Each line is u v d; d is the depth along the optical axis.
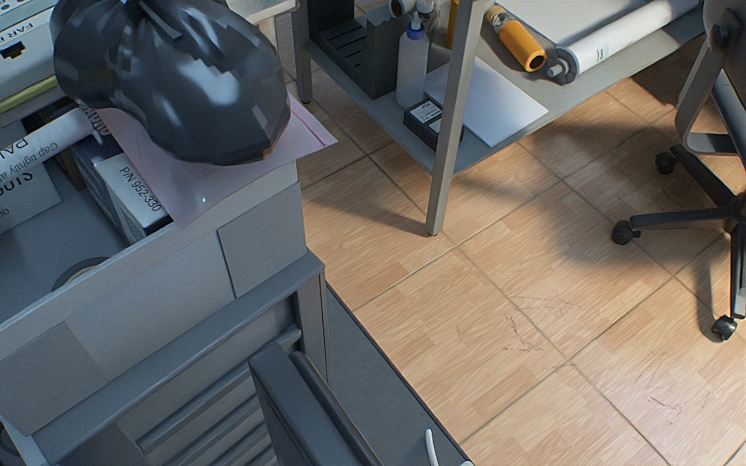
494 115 1.627
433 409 1.400
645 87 2.053
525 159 1.850
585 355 1.486
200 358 0.338
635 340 1.512
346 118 1.933
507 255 1.648
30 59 0.309
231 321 0.349
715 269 1.638
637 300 1.578
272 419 0.283
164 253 0.289
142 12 0.263
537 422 1.389
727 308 1.569
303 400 0.255
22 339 0.262
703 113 1.992
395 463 0.585
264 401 0.279
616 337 1.516
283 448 0.303
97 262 0.343
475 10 1.128
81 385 0.309
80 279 0.266
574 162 1.848
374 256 1.636
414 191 1.769
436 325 1.522
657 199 1.773
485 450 1.350
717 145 1.377
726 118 1.364
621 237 1.650
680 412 1.407
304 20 1.727
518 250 1.658
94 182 0.335
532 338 1.509
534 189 1.783
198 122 0.253
